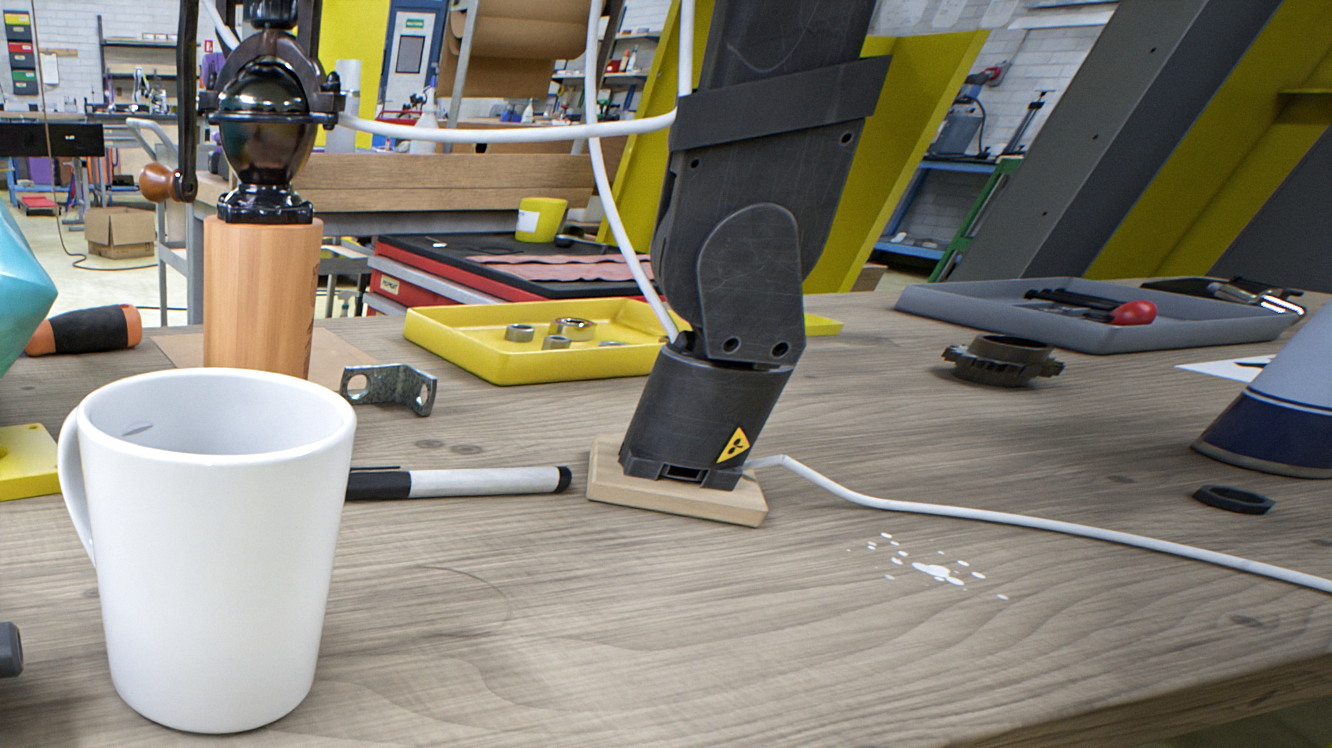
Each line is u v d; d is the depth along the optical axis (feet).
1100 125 3.992
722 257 0.997
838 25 0.864
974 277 4.632
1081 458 1.470
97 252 20.276
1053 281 2.668
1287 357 1.376
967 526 1.217
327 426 0.702
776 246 0.972
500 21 4.773
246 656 0.702
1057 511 1.270
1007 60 18.841
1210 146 6.363
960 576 1.085
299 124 1.063
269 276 1.168
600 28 29.953
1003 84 18.991
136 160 33.922
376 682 0.862
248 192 1.141
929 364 2.004
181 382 0.743
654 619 0.979
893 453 1.473
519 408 1.652
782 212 0.949
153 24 31.722
